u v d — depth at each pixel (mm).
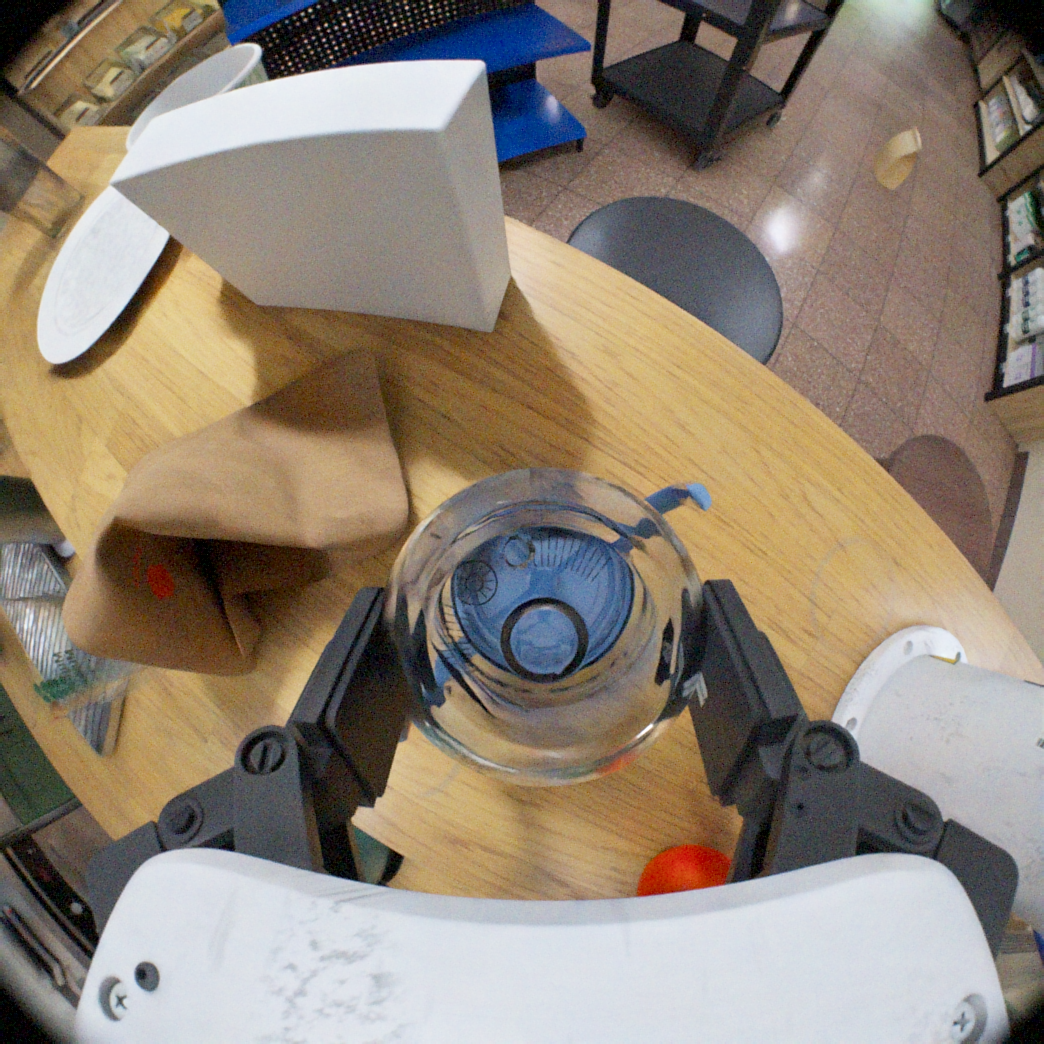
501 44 768
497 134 1131
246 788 51
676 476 197
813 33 692
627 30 1275
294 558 194
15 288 218
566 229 1261
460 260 139
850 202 1235
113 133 218
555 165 1266
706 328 198
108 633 112
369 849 285
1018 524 1094
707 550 197
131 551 124
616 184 1260
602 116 1266
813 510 195
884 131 1233
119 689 342
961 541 494
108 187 196
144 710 357
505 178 1270
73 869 611
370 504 182
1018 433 1153
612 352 199
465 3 719
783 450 196
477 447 200
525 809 197
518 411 200
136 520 114
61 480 208
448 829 197
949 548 192
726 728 71
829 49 1247
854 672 193
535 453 199
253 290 184
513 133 1129
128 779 357
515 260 201
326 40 683
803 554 195
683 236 512
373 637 84
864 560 194
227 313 205
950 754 117
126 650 120
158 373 206
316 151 85
